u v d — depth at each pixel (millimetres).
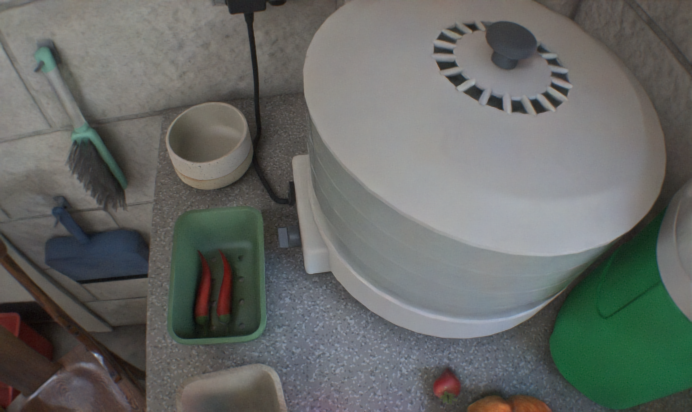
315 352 433
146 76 560
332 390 412
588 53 350
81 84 544
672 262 252
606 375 348
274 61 583
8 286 1052
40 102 554
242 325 445
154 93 588
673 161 435
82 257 821
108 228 848
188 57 550
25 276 654
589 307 359
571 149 283
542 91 310
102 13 465
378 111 296
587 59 343
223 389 383
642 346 293
